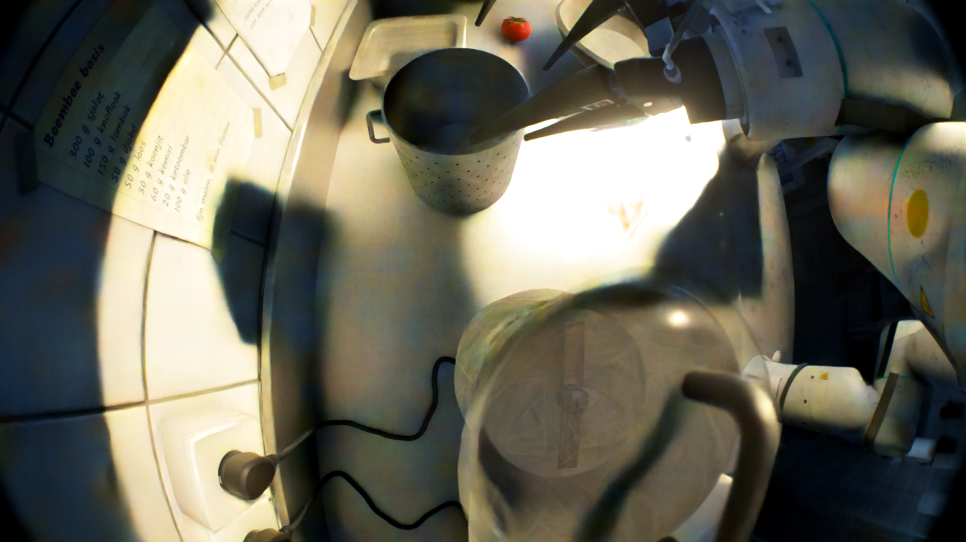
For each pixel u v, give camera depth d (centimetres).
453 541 31.6
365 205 39.8
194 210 17.1
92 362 6.9
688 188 41.5
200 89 14.7
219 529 11.1
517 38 43.8
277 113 27.1
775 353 44.0
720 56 11.1
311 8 26.6
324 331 36.6
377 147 41.4
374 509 31.7
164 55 9.7
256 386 25.2
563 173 41.2
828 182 11.5
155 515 7.6
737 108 12.6
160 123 11.7
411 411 35.2
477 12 47.8
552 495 14.6
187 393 15.5
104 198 8.1
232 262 22.7
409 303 37.6
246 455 16.1
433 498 32.9
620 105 22.9
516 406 17.9
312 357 35.8
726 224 40.7
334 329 36.7
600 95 14.3
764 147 47.9
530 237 39.4
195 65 13.2
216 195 19.6
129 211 10.4
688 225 40.4
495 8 48.3
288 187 29.7
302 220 33.3
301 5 24.4
